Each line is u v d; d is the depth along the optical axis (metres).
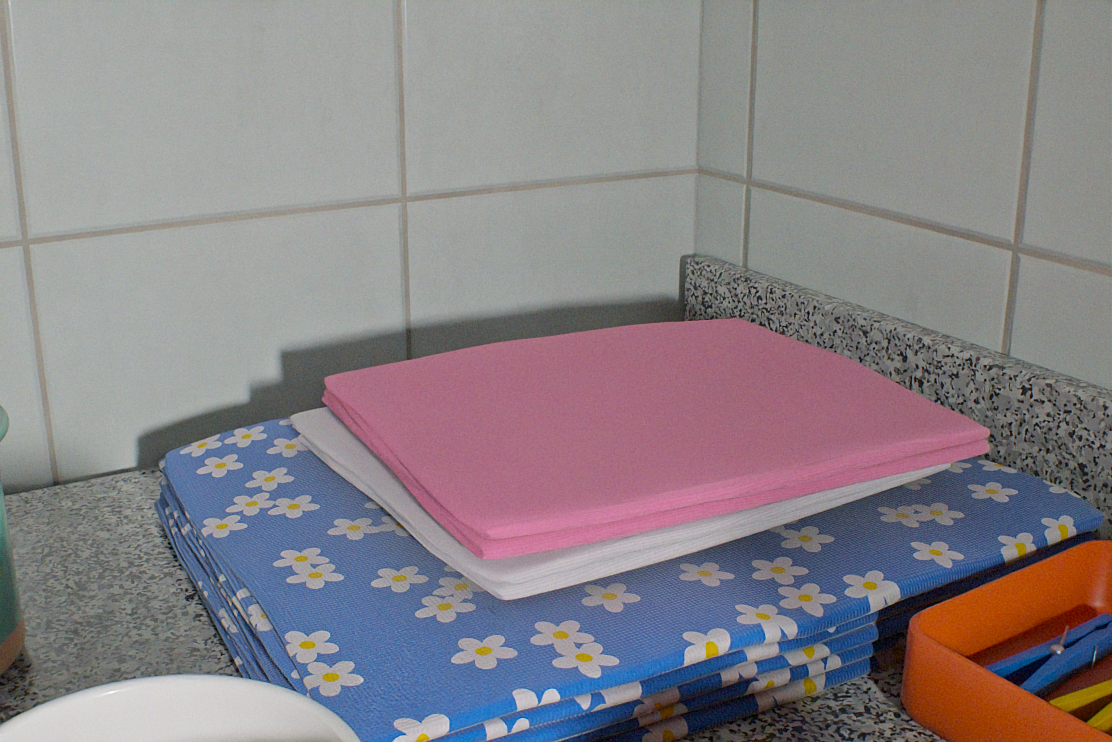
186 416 0.664
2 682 0.450
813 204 0.702
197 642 0.480
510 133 0.714
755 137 0.735
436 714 0.379
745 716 0.430
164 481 0.578
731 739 0.422
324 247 0.677
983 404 0.594
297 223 0.666
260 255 0.660
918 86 0.620
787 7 0.692
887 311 0.666
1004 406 0.583
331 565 0.471
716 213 0.779
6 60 0.570
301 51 0.640
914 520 0.503
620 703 0.401
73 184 0.601
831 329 0.679
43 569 0.536
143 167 0.616
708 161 0.777
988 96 0.583
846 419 0.512
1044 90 0.555
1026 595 0.465
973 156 0.597
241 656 0.454
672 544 0.459
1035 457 0.572
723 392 0.548
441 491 0.446
